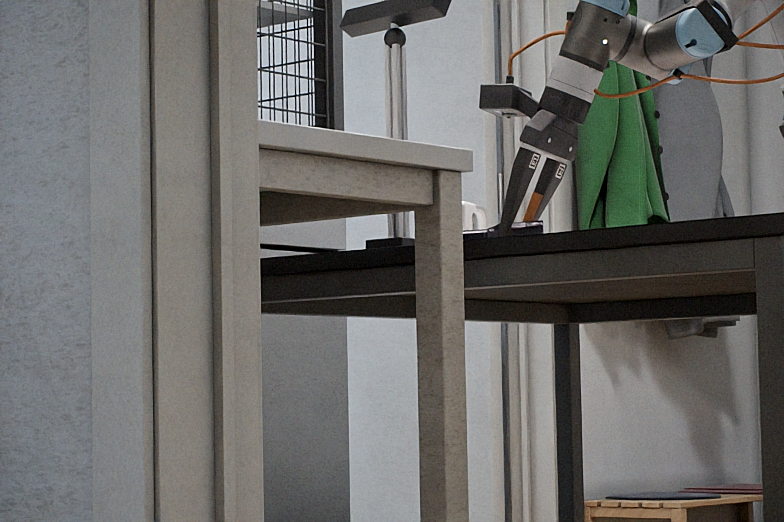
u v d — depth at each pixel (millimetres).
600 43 2470
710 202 4534
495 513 4346
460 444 2163
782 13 2548
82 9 1728
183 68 1690
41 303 1747
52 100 1749
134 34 1666
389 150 2089
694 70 4586
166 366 1653
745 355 4971
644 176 4313
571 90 2473
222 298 1692
